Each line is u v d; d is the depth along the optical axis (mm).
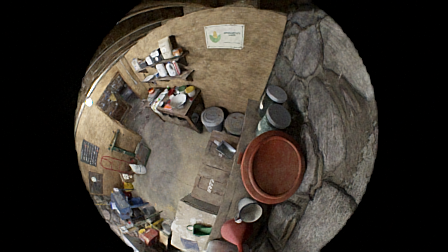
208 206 843
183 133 2033
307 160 184
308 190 137
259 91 1133
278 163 184
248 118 451
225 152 1098
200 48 739
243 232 174
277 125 244
